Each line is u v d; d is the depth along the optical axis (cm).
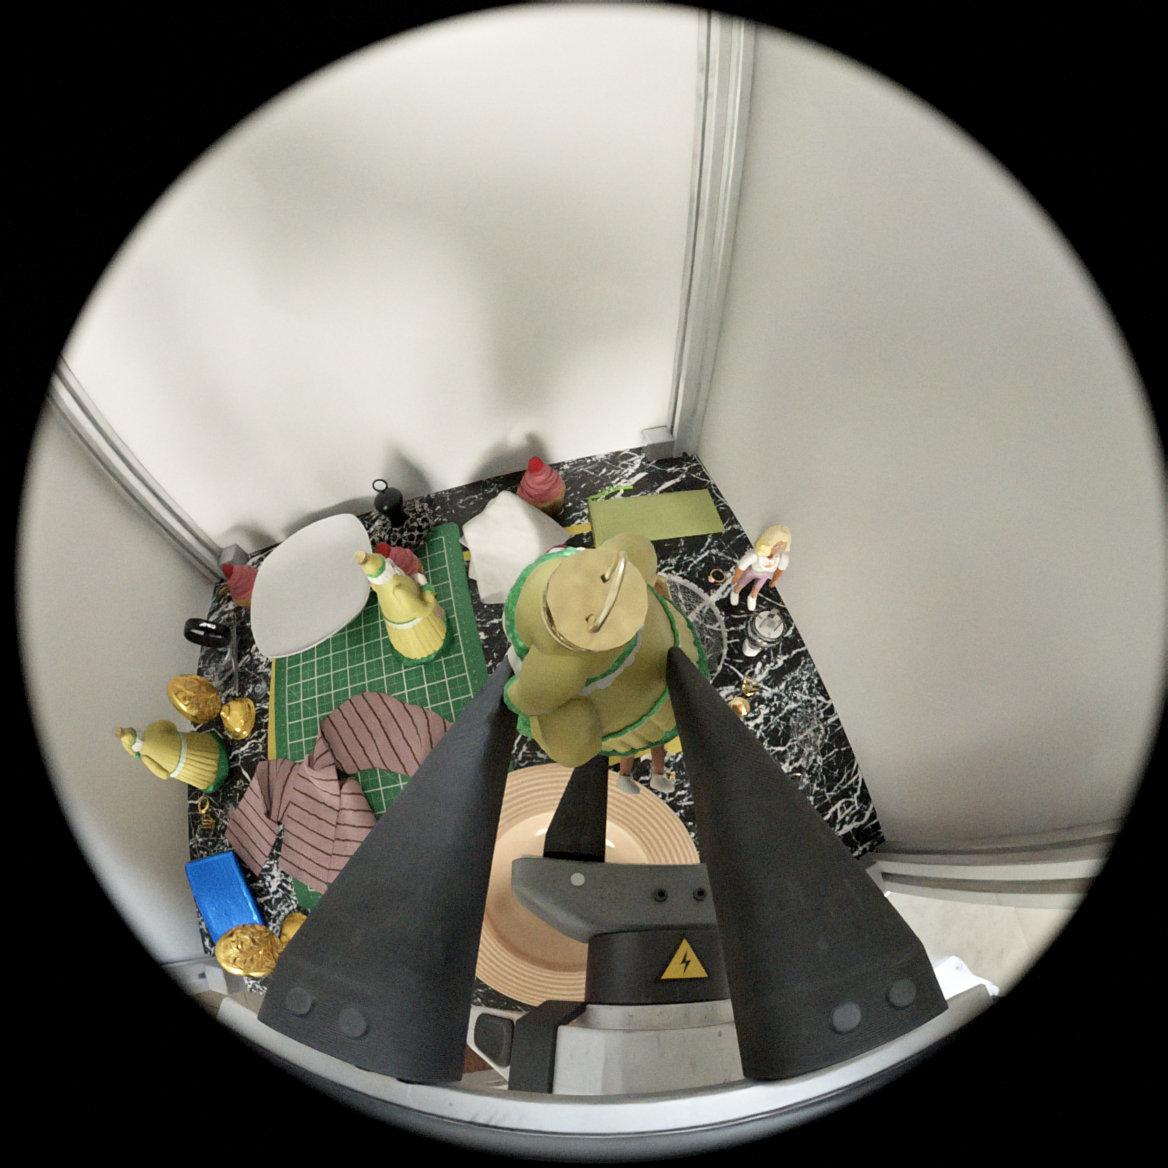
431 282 32.3
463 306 35.8
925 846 23.4
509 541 46.6
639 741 15.3
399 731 38.3
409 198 24.0
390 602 35.7
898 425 23.0
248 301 25.0
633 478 57.4
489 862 6.6
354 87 12.4
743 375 41.0
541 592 5.7
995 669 18.3
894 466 24.7
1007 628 17.1
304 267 25.3
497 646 44.1
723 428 49.6
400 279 30.8
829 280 23.4
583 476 57.8
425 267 30.7
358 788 34.0
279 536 52.6
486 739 8.2
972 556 19.4
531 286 36.0
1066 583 12.4
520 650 6.5
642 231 32.9
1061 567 12.7
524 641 6.3
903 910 29.1
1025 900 10.4
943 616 22.8
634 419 56.2
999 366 13.4
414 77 13.6
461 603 46.8
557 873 13.5
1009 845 14.4
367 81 12.3
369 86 12.9
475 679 41.8
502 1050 8.5
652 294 40.0
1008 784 16.5
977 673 19.9
